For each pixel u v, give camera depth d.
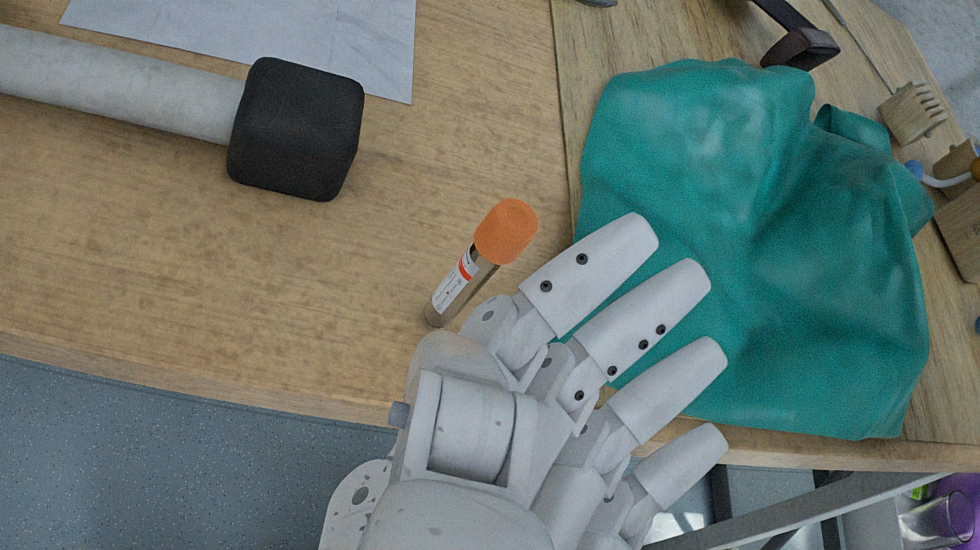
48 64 0.230
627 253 0.142
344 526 0.113
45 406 0.824
